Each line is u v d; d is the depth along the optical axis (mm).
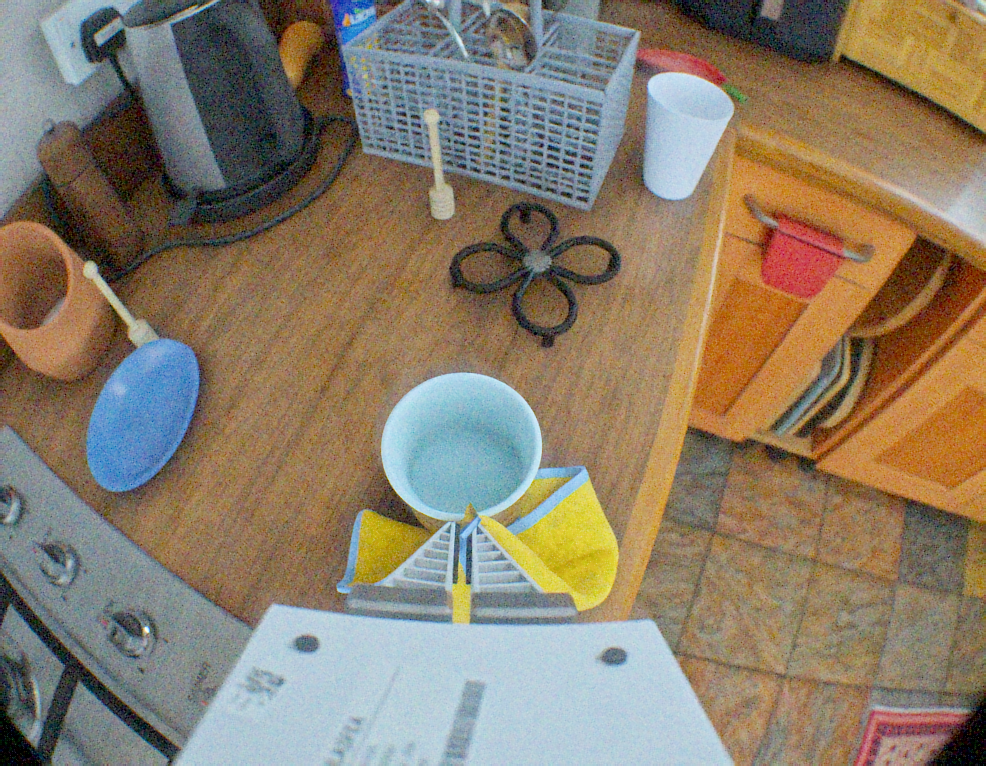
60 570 284
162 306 435
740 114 571
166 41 336
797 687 951
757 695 956
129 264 455
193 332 420
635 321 416
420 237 465
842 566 1101
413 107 542
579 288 433
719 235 465
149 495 344
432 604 133
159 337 418
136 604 295
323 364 401
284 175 483
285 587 314
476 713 90
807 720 897
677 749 76
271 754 70
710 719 940
